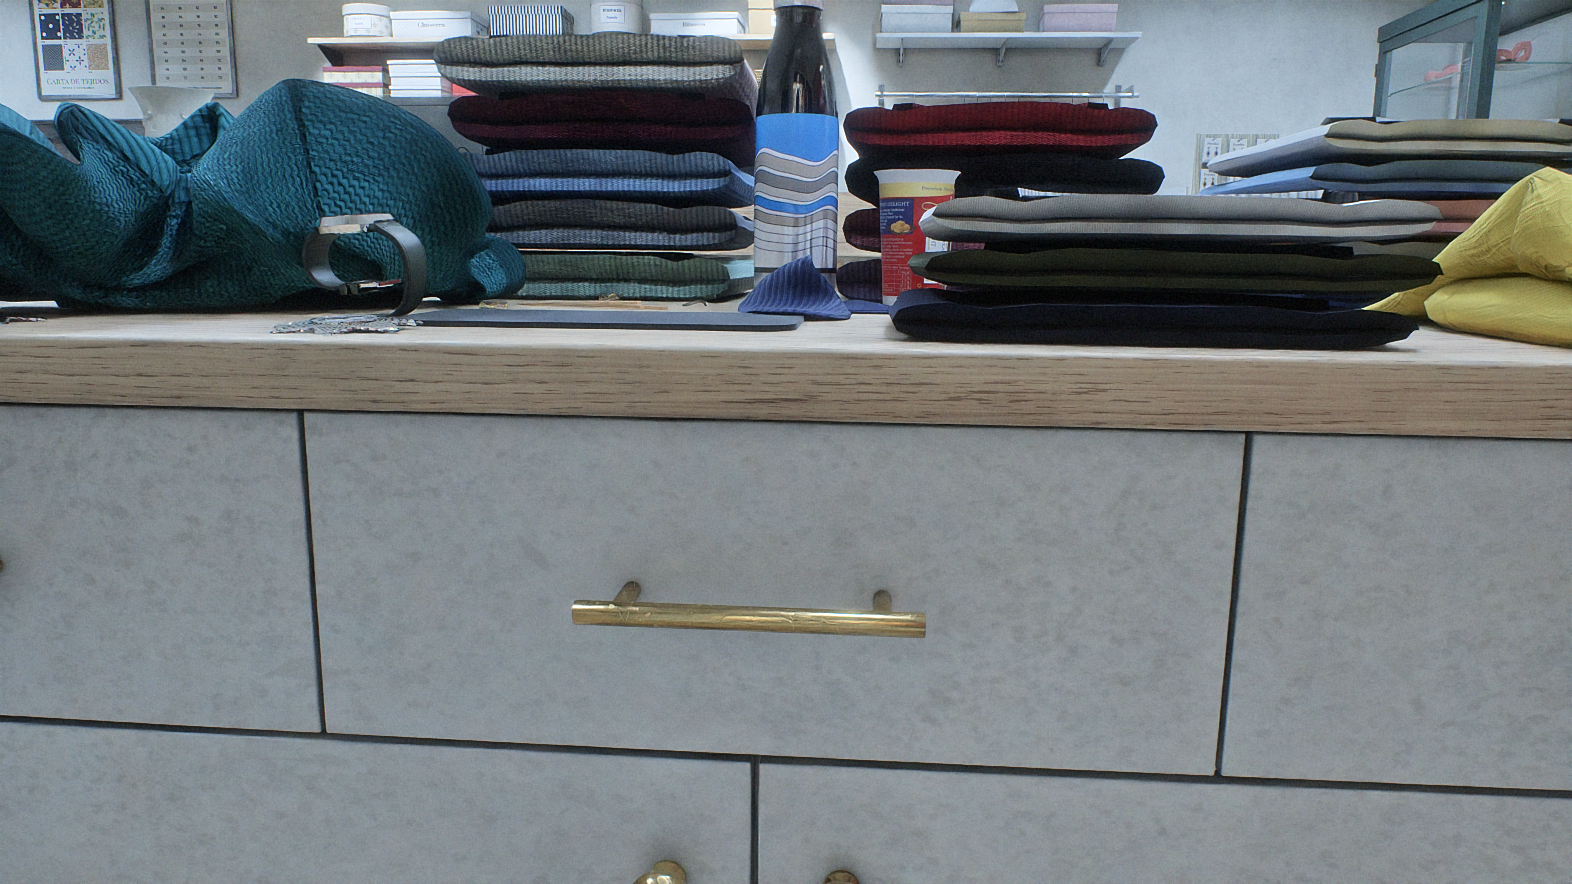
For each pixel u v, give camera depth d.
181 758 0.591
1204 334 0.524
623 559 0.549
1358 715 0.531
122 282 0.693
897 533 0.534
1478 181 0.885
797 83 0.851
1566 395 0.475
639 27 5.131
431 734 0.576
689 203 0.975
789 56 0.853
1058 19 4.893
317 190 0.701
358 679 0.573
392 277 0.773
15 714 0.595
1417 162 0.878
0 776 0.603
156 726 0.596
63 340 0.530
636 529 0.545
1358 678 0.528
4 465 0.569
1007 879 0.563
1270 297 0.547
